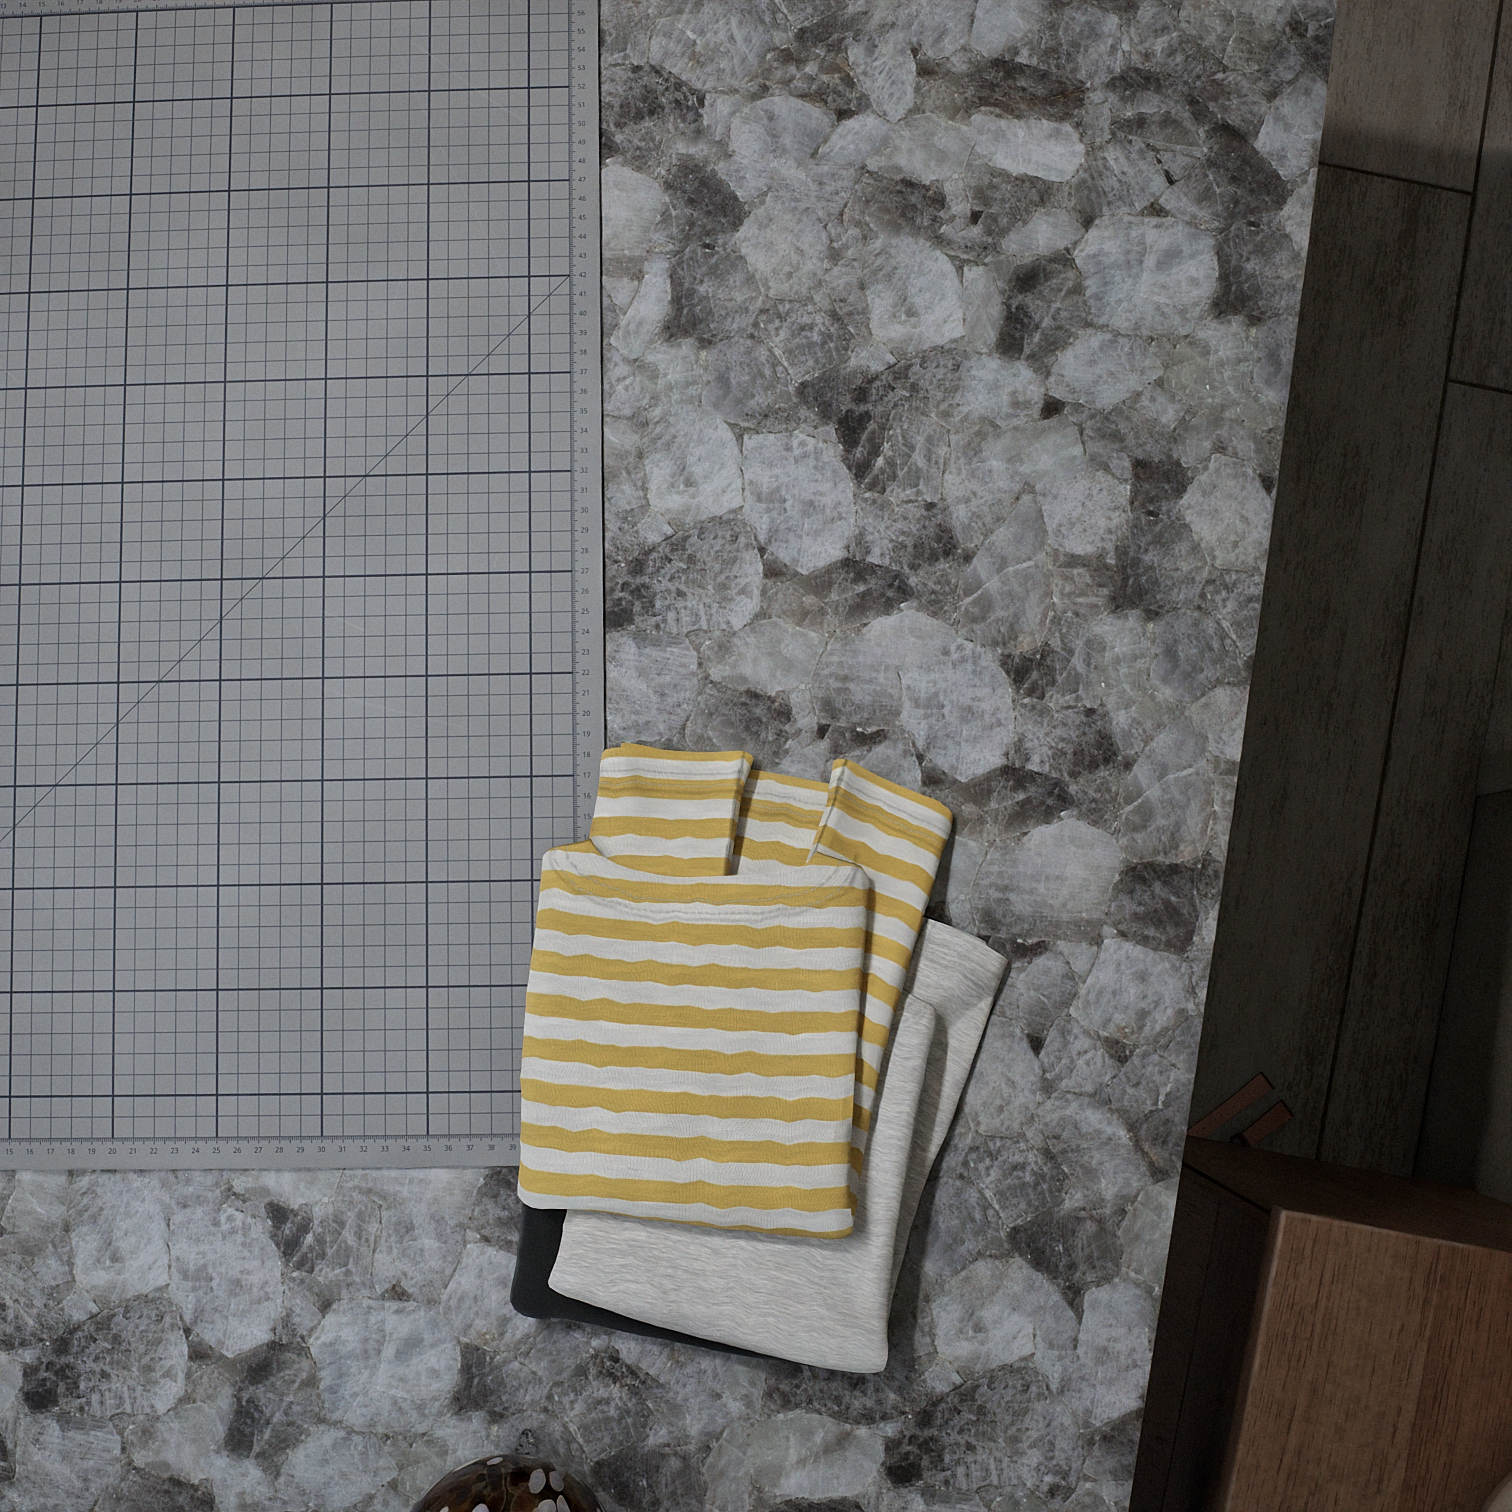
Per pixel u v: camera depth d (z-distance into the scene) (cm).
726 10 90.0
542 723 86.3
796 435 87.8
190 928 85.5
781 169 89.1
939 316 88.3
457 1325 83.9
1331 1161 173.5
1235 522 87.1
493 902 85.5
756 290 88.5
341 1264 84.2
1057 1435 83.0
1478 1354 94.0
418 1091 84.7
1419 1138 173.8
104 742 86.5
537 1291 81.4
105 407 88.1
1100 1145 84.3
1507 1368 93.9
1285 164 88.8
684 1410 83.4
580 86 89.3
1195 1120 174.0
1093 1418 83.1
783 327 88.3
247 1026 85.1
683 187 89.1
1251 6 89.6
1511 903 162.8
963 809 85.9
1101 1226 83.9
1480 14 184.6
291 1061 84.9
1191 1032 84.7
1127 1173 84.1
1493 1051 160.1
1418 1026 174.6
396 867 85.7
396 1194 84.5
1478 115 183.5
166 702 86.6
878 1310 80.2
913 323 88.2
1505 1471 93.4
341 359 88.1
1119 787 85.9
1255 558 86.9
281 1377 83.8
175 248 88.8
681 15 90.0
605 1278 79.6
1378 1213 118.9
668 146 89.3
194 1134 84.6
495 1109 84.5
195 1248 84.4
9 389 88.3
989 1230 84.0
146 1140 84.6
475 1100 84.6
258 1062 84.9
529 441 87.6
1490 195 182.6
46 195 89.2
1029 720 86.3
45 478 87.8
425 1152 84.4
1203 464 87.4
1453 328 181.5
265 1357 83.9
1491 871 169.0
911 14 89.8
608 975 81.2
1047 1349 83.4
